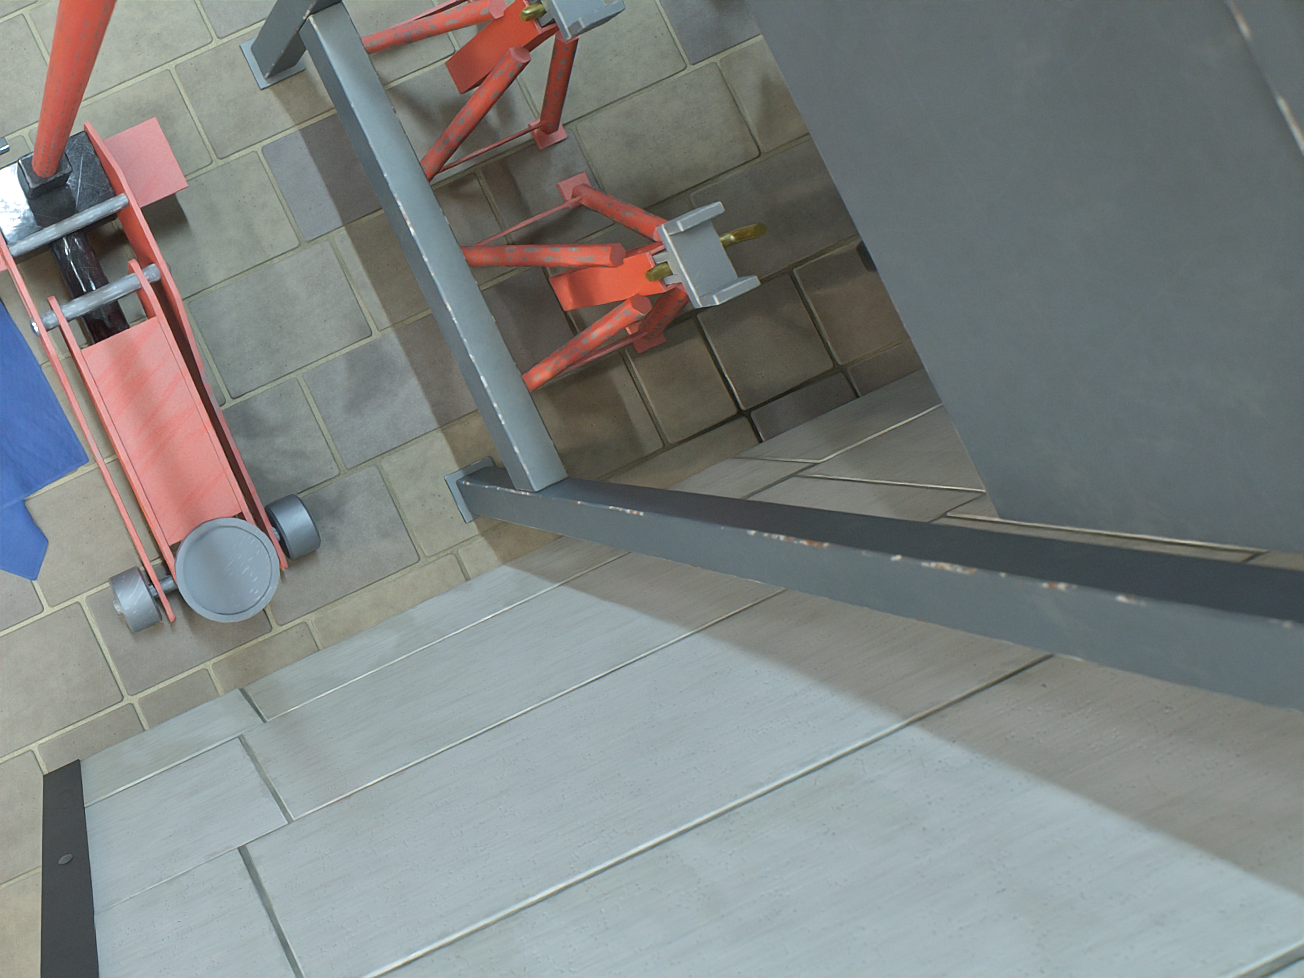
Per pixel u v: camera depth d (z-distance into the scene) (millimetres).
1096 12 362
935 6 415
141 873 768
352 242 1080
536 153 1084
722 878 498
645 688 701
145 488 952
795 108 1087
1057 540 460
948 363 484
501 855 592
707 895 492
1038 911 405
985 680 553
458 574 1067
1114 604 407
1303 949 348
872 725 558
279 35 986
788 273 1081
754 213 1083
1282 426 363
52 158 785
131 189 996
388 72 1087
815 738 569
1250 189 341
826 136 493
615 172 1084
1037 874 422
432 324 1077
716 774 577
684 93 1087
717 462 1073
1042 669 541
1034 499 472
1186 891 386
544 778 650
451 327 907
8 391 1071
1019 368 450
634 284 877
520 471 902
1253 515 385
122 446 943
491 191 1083
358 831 687
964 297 460
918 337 493
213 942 636
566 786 630
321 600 1067
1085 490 445
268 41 1020
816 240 1082
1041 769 475
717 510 671
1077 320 416
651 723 656
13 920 1053
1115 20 357
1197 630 379
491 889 567
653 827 557
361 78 903
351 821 704
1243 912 368
